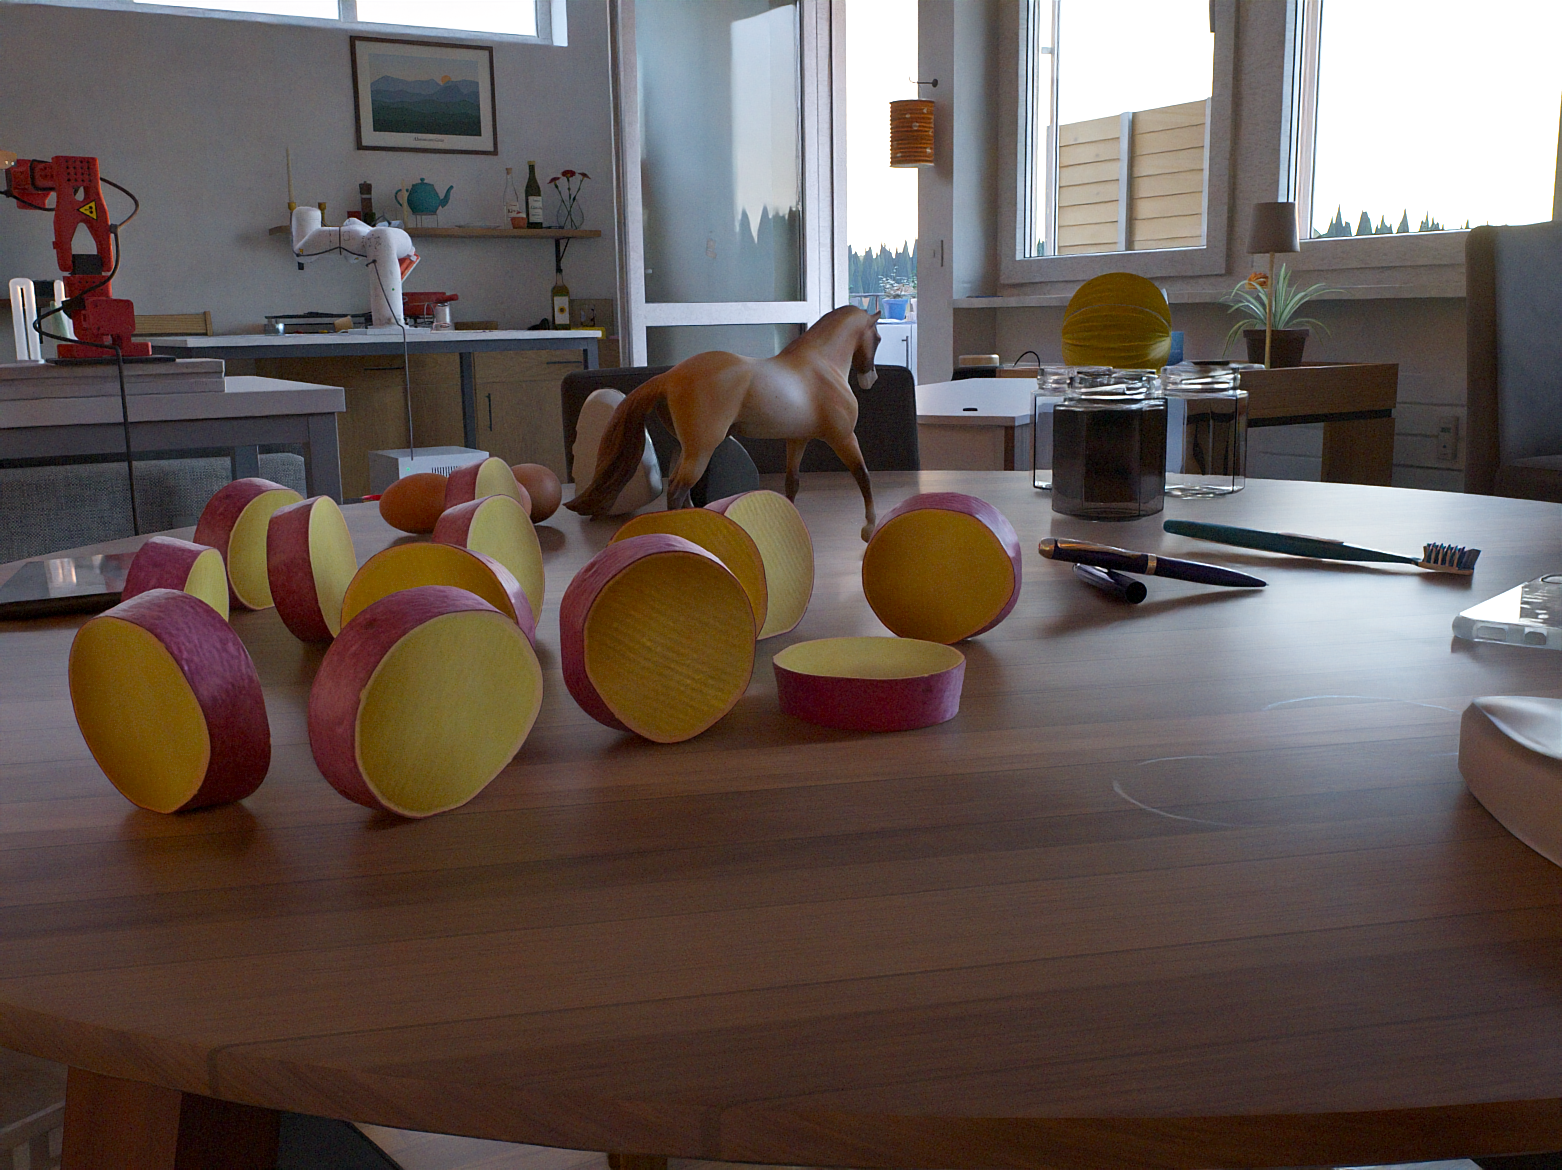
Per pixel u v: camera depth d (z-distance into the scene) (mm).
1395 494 1166
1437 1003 316
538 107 6608
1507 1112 278
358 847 422
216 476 2518
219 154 5972
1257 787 461
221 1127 496
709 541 612
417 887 391
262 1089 304
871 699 525
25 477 2375
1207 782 466
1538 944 344
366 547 986
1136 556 774
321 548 672
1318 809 439
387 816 448
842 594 790
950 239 4787
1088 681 596
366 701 419
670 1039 306
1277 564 859
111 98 5746
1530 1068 289
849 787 468
